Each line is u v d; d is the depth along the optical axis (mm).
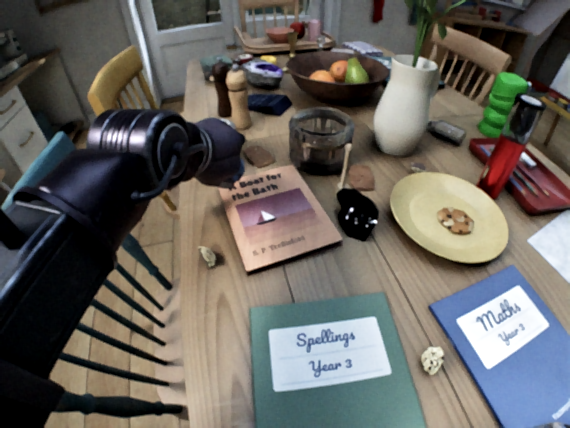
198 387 293
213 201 499
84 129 2290
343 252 419
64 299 141
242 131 661
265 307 356
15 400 99
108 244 160
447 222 437
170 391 539
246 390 292
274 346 321
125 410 349
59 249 135
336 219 464
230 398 286
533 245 412
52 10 1566
